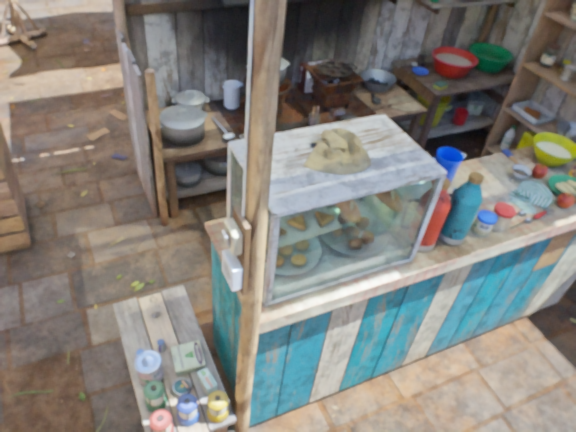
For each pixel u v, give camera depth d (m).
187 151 2.945
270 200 1.422
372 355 2.272
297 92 3.582
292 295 1.698
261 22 0.887
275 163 1.555
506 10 3.840
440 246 1.962
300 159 1.582
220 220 1.972
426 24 3.783
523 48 3.781
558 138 2.491
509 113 3.693
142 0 2.819
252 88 0.990
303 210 1.421
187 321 2.228
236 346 2.038
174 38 3.044
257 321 1.517
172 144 2.949
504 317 2.689
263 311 1.662
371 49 3.734
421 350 2.491
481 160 2.438
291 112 3.368
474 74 3.775
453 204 1.869
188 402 1.814
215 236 1.904
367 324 2.036
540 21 3.277
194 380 2.019
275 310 1.669
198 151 2.953
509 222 2.026
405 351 2.409
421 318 2.226
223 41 3.191
